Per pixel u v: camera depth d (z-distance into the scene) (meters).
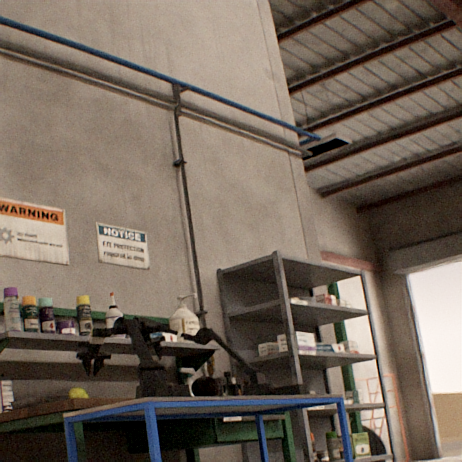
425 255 17.755
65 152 4.009
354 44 11.795
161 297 4.274
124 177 4.295
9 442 3.333
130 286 4.121
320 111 14.099
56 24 4.187
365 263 18.249
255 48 5.726
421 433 17.929
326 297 4.697
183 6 5.172
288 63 12.362
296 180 5.631
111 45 4.495
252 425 3.523
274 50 5.943
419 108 14.016
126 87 4.434
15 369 3.457
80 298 3.532
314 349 4.477
